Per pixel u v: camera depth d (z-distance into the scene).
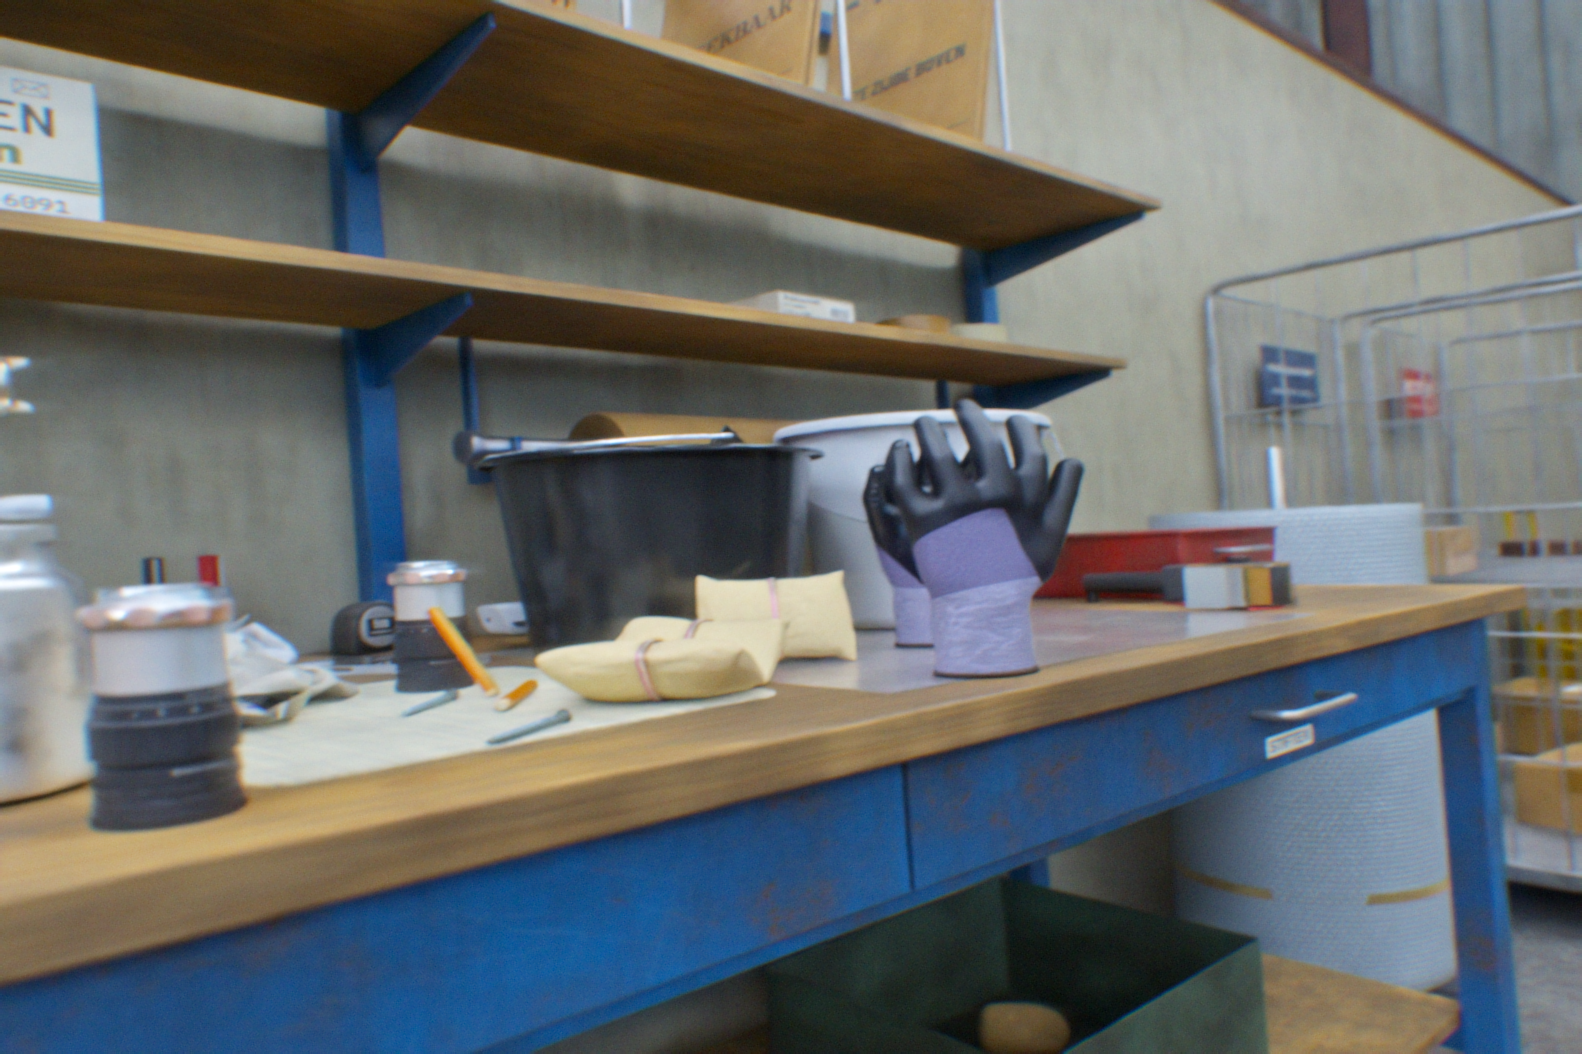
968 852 0.711
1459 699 1.374
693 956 0.565
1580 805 2.276
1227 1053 1.195
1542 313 4.349
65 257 0.876
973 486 0.756
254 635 0.973
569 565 0.936
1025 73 2.134
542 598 0.962
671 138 1.329
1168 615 1.173
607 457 0.911
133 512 1.092
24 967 0.352
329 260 0.949
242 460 1.161
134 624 0.429
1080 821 0.794
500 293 1.066
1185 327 2.484
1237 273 2.665
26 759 0.484
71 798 0.494
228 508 1.149
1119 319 2.304
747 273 1.637
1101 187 1.613
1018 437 0.793
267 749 0.590
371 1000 0.458
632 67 1.126
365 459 1.202
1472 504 3.678
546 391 1.403
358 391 1.203
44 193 0.829
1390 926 1.774
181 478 1.122
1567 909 2.209
